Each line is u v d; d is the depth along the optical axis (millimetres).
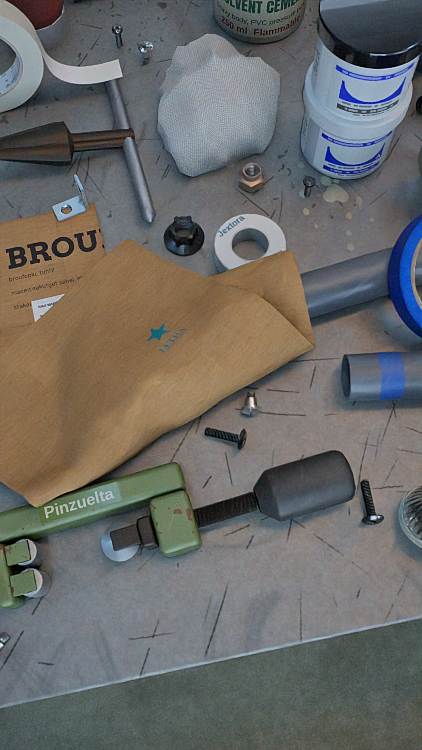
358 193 522
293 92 558
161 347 431
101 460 413
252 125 510
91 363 447
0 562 399
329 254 503
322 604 415
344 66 428
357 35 414
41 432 441
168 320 449
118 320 465
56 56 573
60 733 1176
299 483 408
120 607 415
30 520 407
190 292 461
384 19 418
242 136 511
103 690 1200
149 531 406
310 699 1194
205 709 1189
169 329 442
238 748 1167
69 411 438
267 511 413
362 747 1167
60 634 409
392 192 522
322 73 449
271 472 415
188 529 403
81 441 415
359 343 477
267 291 437
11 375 458
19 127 546
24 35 491
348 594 417
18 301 485
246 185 515
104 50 575
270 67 523
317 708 1189
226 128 504
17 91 535
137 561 424
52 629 410
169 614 413
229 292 442
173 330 439
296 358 473
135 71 566
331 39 416
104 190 524
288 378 468
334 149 495
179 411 431
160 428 434
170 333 438
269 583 419
